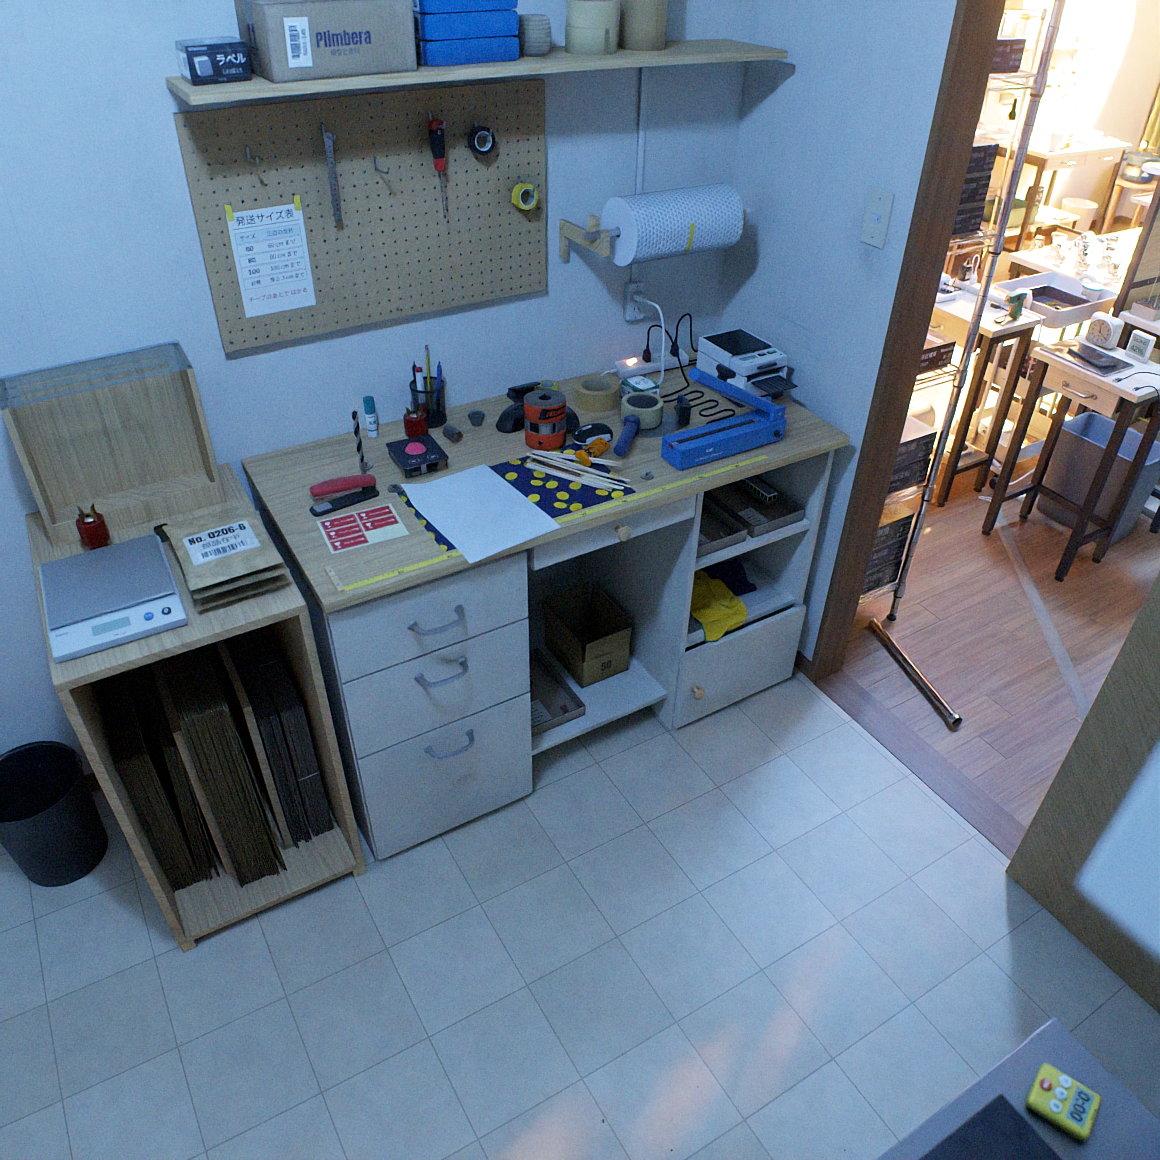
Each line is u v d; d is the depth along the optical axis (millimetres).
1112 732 1755
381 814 2028
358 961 1936
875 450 2192
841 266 2077
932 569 3108
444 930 2000
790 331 2293
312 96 1691
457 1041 1802
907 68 1757
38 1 1393
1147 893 297
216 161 1643
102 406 1773
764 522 2324
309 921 2009
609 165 2097
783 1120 1687
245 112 1623
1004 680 2670
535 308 2205
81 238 1617
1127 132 6214
